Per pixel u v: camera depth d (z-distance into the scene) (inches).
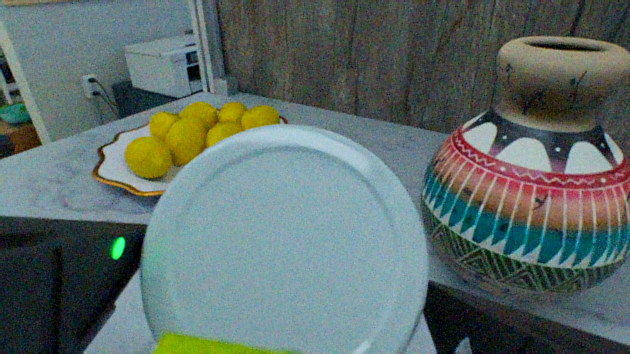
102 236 2.97
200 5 29.39
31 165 21.27
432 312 4.12
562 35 18.82
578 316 11.62
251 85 32.16
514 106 10.10
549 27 18.97
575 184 9.10
